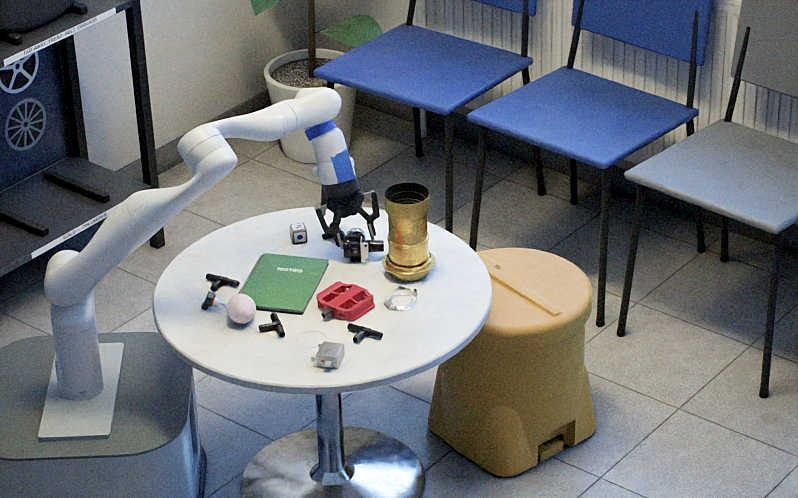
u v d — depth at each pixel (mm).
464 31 5680
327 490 4509
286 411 4819
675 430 4717
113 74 5569
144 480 4239
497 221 5564
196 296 4295
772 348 4999
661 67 5290
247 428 4764
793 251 5380
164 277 4364
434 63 5374
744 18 4961
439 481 4572
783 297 5198
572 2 5386
